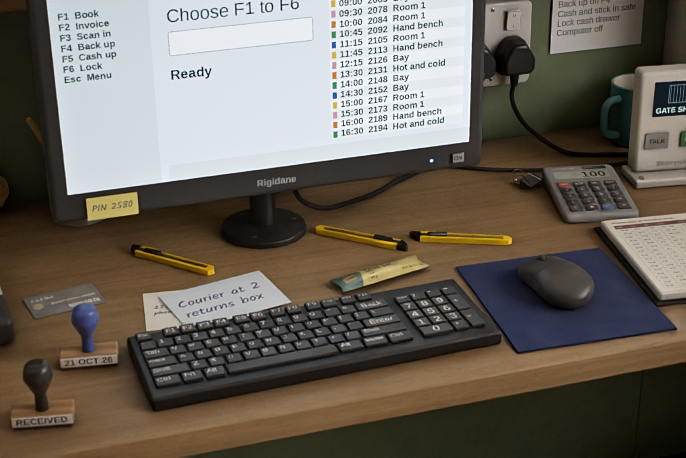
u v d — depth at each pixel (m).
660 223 1.712
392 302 1.530
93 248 1.703
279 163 1.622
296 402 1.377
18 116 1.785
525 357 1.450
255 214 1.719
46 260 1.675
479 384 1.420
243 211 1.776
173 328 1.475
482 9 1.619
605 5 1.979
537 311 1.535
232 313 1.542
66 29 1.476
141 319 1.537
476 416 2.230
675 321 1.516
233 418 1.352
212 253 1.686
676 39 2.003
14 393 1.399
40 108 1.510
